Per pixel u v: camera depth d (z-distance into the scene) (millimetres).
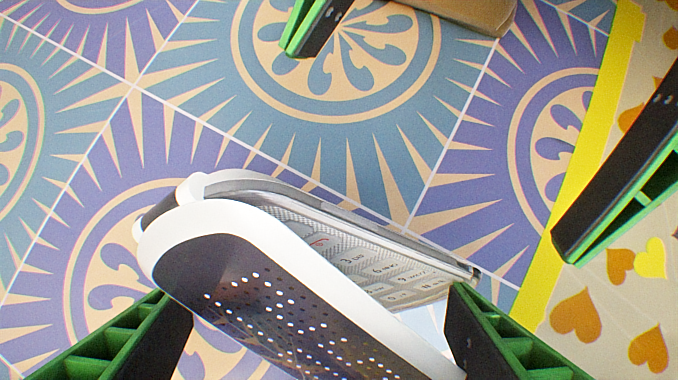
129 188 298
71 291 278
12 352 265
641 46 329
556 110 310
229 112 313
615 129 308
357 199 294
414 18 333
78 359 79
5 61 334
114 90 321
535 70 320
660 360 259
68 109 317
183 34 333
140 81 322
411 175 298
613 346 264
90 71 326
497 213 290
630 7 341
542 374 82
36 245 287
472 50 325
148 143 308
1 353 265
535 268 281
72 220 292
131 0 345
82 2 348
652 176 96
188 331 126
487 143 303
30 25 344
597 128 308
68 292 278
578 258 98
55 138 311
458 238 285
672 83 94
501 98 313
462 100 313
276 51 326
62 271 282
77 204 296
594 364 261
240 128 309
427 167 299
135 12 341
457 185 295
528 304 274
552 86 316
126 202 296
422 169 299
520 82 317
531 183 295
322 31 106
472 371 106
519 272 278
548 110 310
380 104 313
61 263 284
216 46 329
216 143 307
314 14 97
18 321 272
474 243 284
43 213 294
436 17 333
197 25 335
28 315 273
